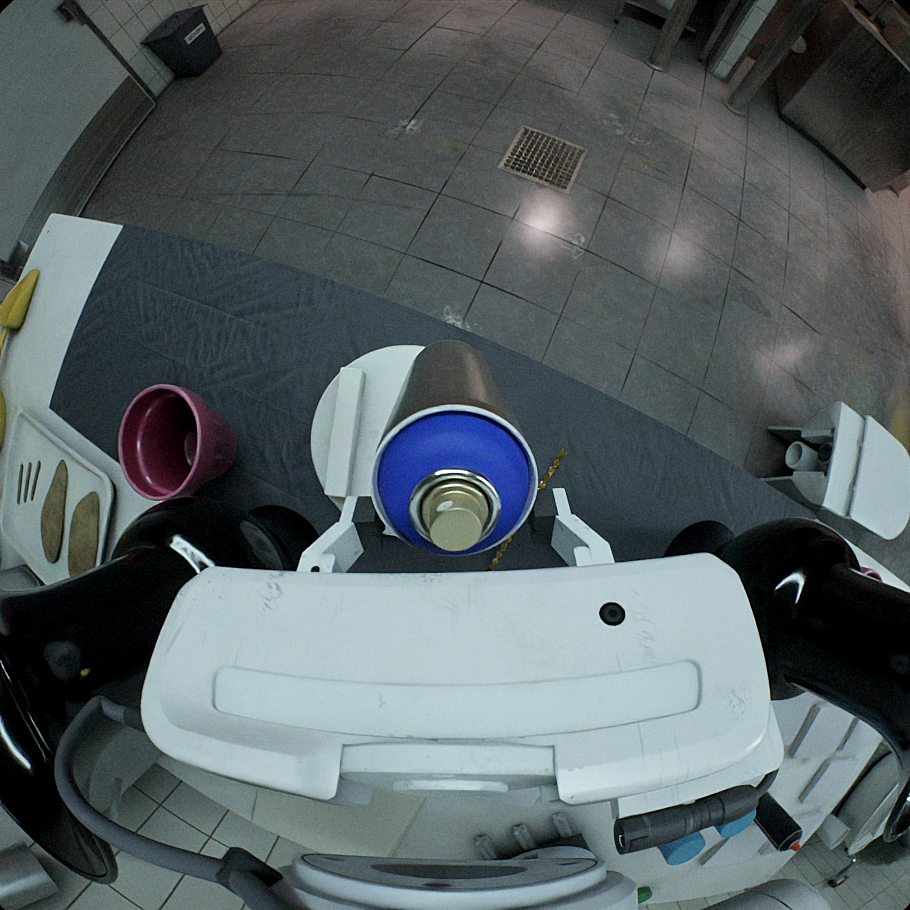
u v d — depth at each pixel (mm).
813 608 240
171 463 482
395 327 521
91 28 590
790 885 75
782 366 1327
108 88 994
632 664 97
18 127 640
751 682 84
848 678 176
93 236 536
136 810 416
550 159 1361
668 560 123
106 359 531
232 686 99
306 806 517
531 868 68
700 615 105
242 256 527
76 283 536
